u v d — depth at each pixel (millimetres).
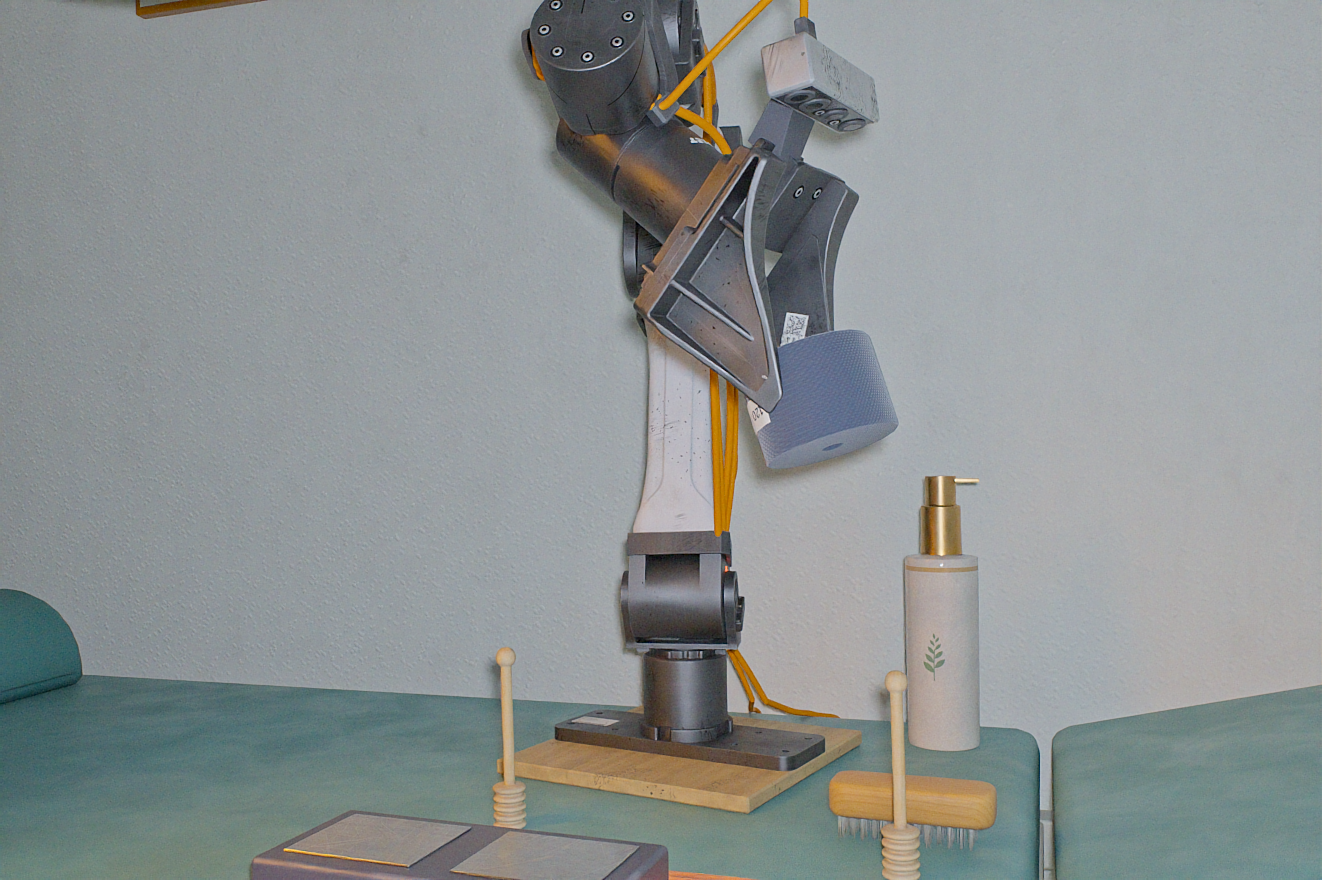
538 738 953
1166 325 982
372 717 1038
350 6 1225
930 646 899
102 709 1086
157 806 783
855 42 1062
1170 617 982
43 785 837
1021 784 812
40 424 1354
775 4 1085
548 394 1156
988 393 1027
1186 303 977
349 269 1226
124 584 1317
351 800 790
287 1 1249
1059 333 1008
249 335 1265
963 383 1033
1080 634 1004
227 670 1274
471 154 1182
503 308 1171
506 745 728
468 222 1183
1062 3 1007
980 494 1029
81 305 1335
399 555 1208
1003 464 1023
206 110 1281
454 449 1189
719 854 675
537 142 1159
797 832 712
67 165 1341
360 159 1222
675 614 835
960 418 1034
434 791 809
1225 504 968
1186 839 639
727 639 857
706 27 1105
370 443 1219
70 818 760
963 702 896
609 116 601
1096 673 1000
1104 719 998
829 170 1070
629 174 629
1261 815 649
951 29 1036
